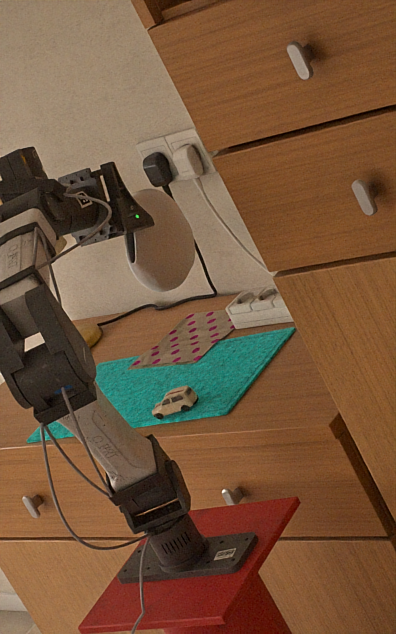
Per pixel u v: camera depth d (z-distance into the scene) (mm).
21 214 1796
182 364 2287
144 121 2378
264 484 2028
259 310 2264
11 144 2597
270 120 1648
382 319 1724
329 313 1768
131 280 2622
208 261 2481
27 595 2588
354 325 1755
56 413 1686
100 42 2334
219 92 1667
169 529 1836
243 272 2448
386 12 1480
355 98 1563
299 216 1706
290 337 2188
